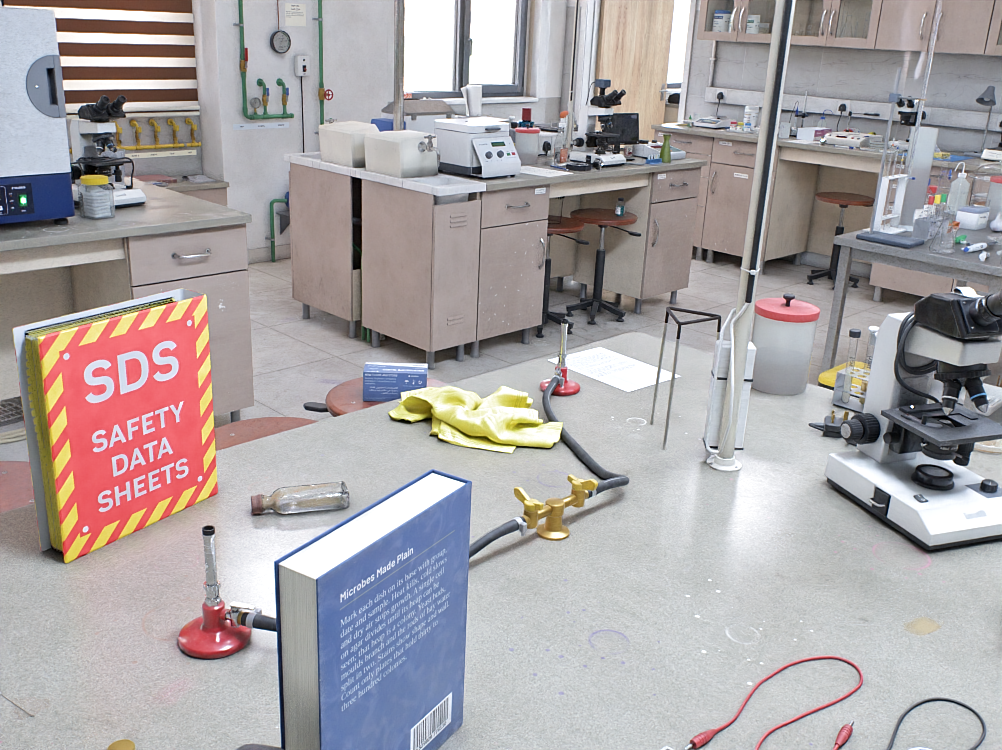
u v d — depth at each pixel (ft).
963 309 4.435
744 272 5.082
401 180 14.452
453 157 15.160
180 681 3.513
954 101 20.112
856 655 3.844
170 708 3.376
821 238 22.732
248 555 4.344
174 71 19.250
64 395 4.015
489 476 5.206
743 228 21.954
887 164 19.470
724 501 5.053
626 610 4.067
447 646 3.143
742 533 4.738
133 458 4.386
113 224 10.714
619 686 3.597
